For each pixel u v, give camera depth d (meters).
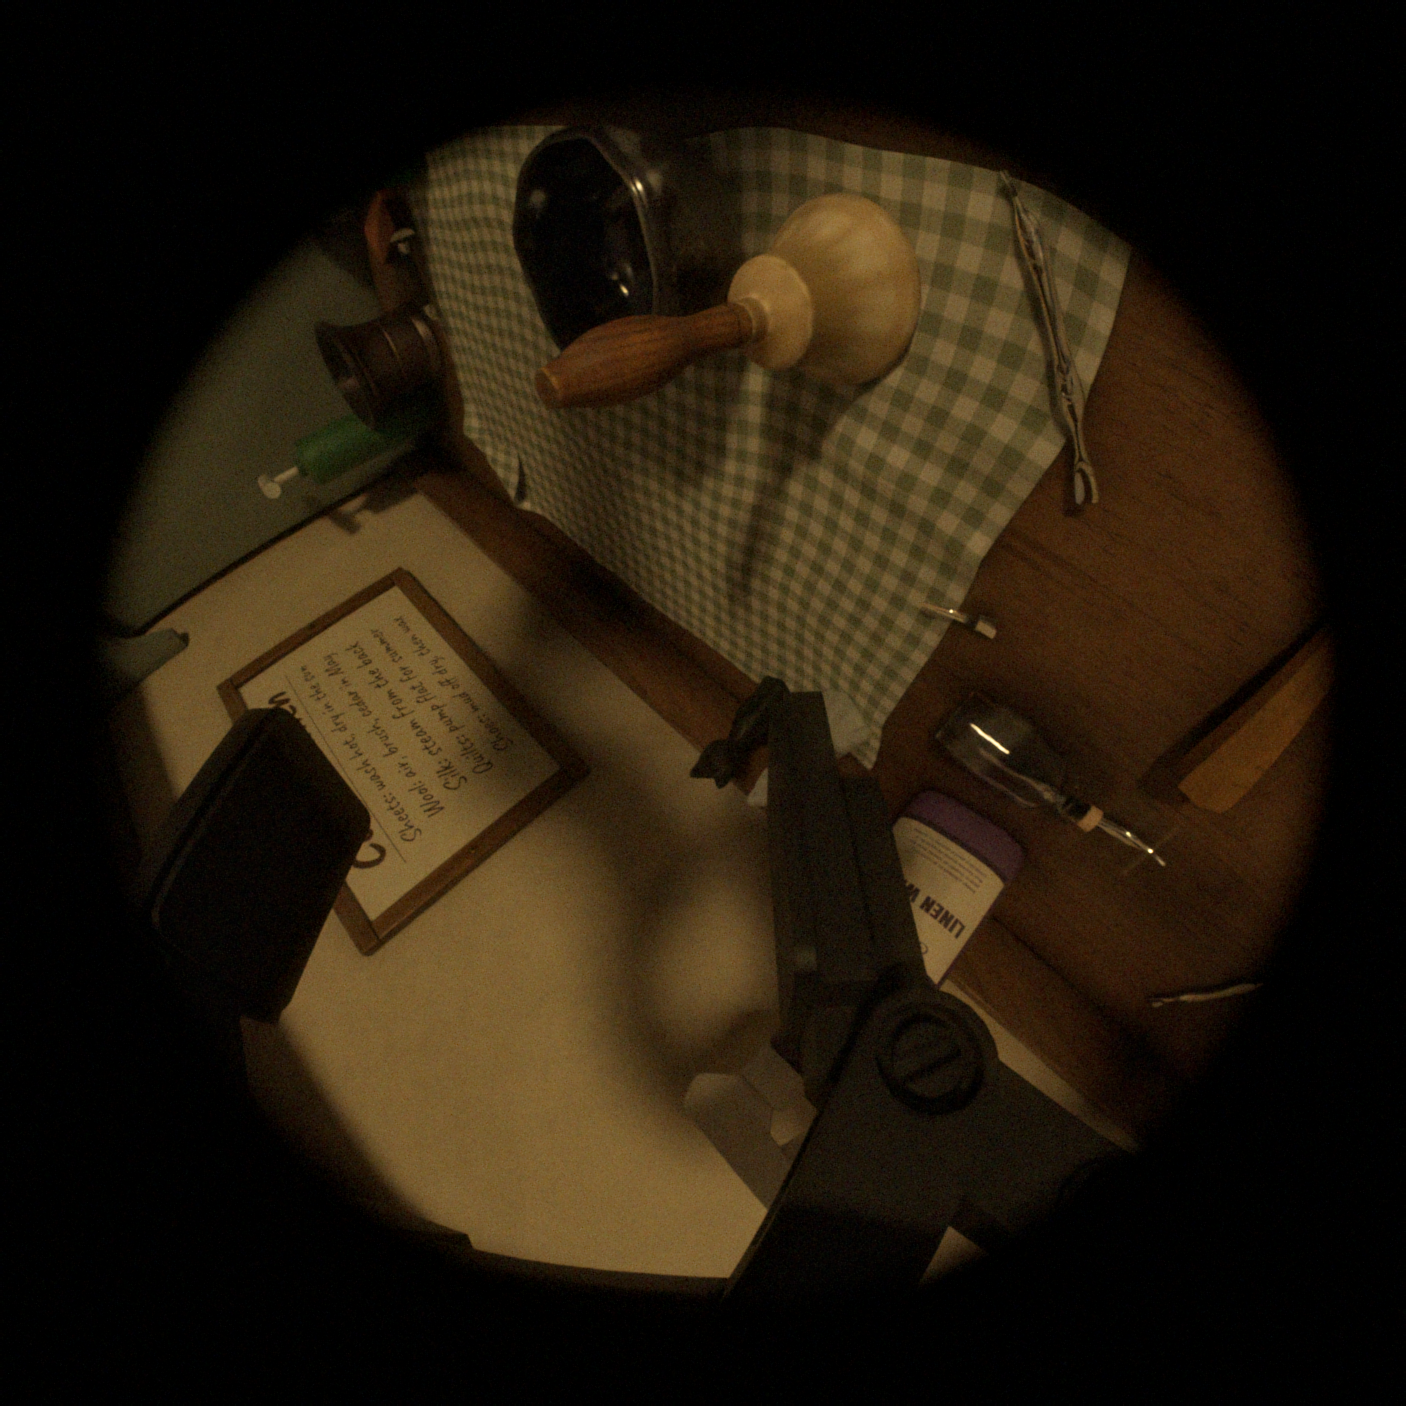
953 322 0.206
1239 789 0.204
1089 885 0.355
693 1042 0.444
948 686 0.344
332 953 0.461
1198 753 0.219
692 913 0.499
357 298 0.591
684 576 0.496
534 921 0.489
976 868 0.371
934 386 0.230
